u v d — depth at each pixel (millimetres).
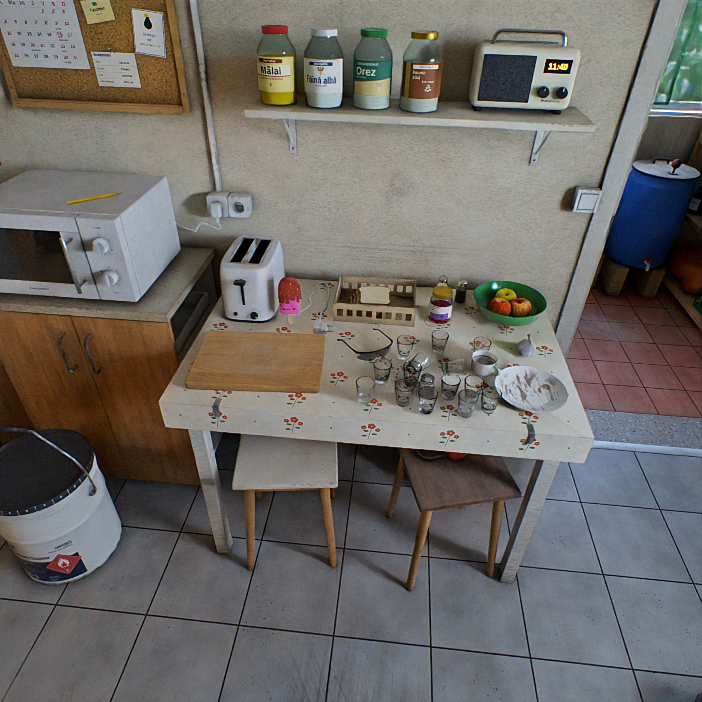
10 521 1492
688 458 2208
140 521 1906
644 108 1441
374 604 1676
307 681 1492
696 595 1722
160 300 1545
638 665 1544
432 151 1576
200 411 1338
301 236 1786
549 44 1383
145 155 1670
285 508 1965
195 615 1636
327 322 1645
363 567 1778
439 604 1680
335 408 1327
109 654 1539
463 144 1555
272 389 1364
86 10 1430
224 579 1734
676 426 2362
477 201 1654
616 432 2324
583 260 1726
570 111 1410
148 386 1660
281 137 1595
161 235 1631
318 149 1605
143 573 1745
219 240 1826
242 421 1345
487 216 1680
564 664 1542
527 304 1621
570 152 1539
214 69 1499
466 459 1591
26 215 1374
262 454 1591
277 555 1808
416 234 1741
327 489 1565
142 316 1496
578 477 2113
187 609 1651
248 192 1711
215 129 1600
